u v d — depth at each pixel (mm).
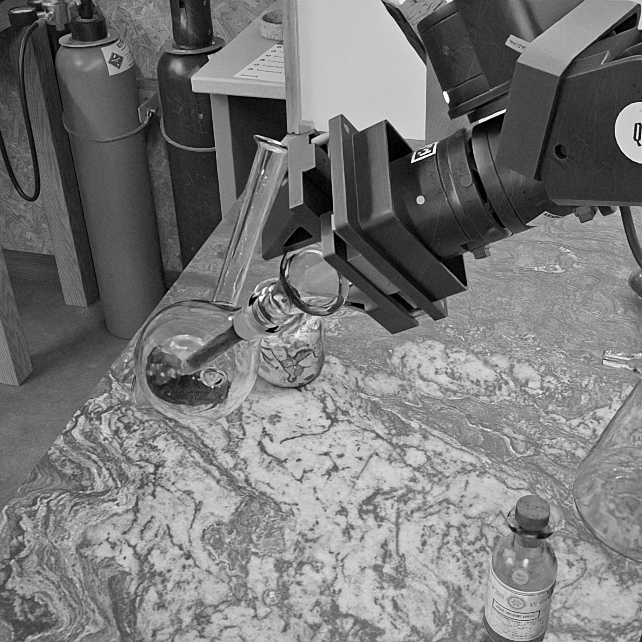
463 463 825
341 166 428
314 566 732
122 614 698
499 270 1097
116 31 2041
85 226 2480
